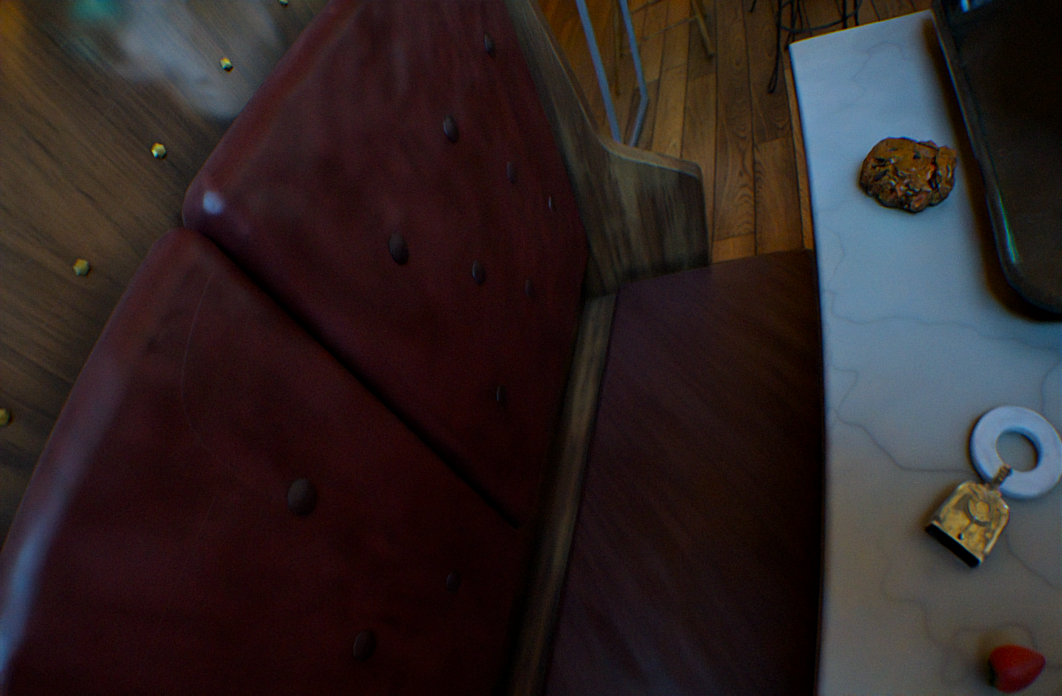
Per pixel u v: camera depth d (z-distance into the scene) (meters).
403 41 0.317
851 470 0.247
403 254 0.338
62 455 0.172
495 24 0.427
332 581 0.307
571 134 0.579
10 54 0.150
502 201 0.466
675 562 0.548
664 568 0.554
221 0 0.239
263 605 0.262
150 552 0.204
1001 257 0.201
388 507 0.351
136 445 0.195
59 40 0.167
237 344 0.236
